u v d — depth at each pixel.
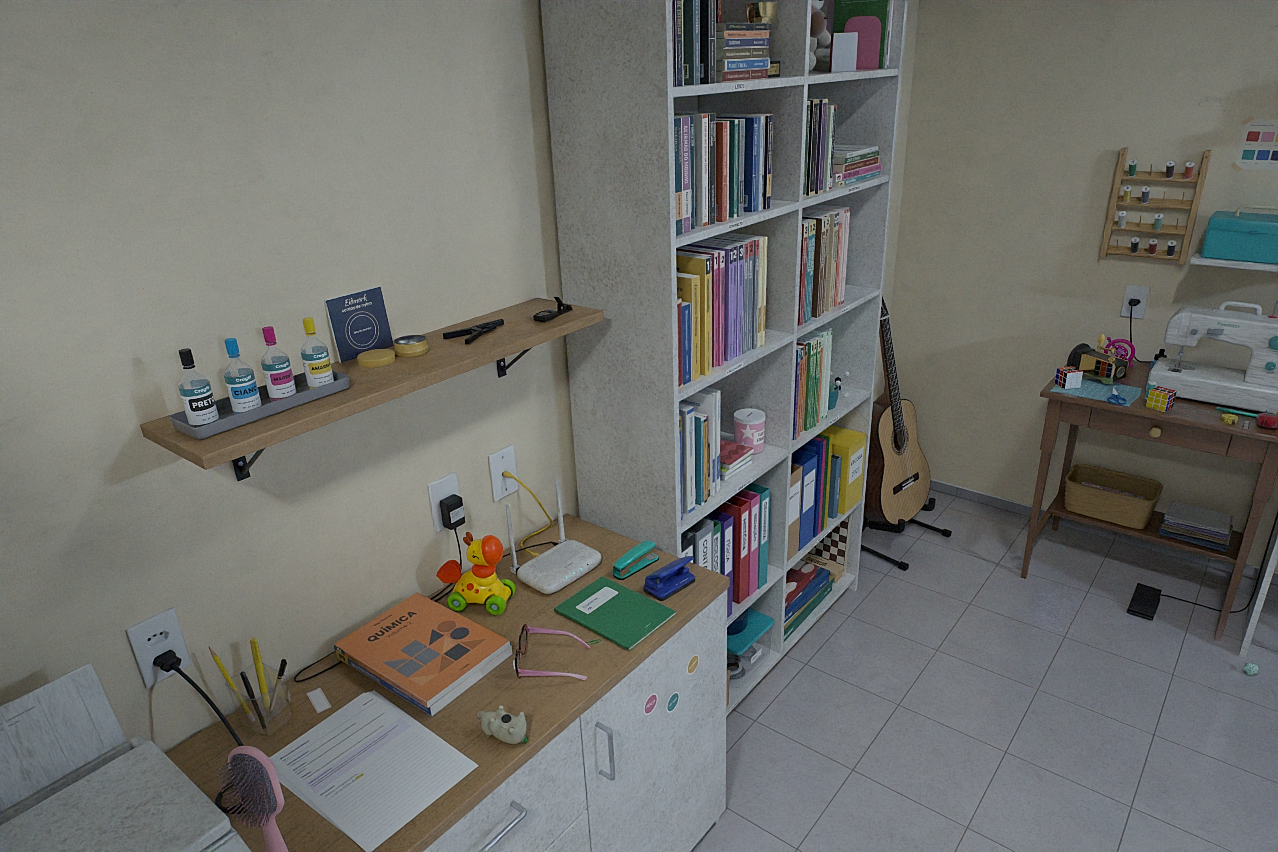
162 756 1.187
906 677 2.640
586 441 2.064
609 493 2.077
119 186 1.189
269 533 1.501
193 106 1.241
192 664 1.444
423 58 1.524
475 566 1.739
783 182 2.086
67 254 1.159
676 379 1.824
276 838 1.180
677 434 1.878
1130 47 2.749
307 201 1.413
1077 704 2.511
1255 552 3.030
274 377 1.316
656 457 1.930
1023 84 2.977
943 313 3.442
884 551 3.302
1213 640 2.756
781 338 2.187
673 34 1.585
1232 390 2.595
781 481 2.414
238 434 1.236
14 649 1.222
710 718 1.944
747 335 2.082
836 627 2.878
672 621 1.713
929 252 3.391
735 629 2.507
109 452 1.260
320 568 1.604
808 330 2.282
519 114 1.729
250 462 1.386
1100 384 2.838
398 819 1.285
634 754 1.702
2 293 1.112
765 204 1.987
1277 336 2.500
